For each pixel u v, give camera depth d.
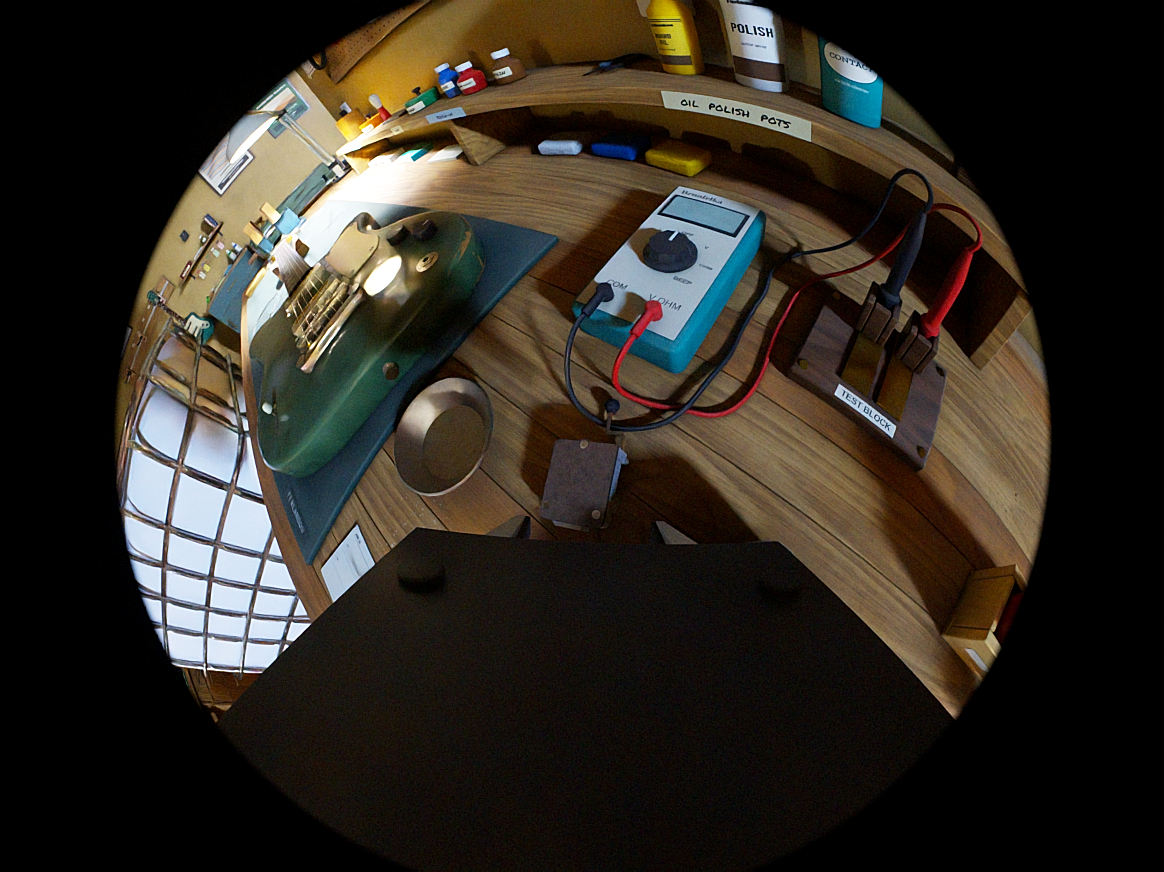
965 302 0.178
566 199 0.342
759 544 0.053
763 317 0.235
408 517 0.260
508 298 0.306
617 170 0.342
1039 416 0.113
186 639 0.485
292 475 0.290
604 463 0.206
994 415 0.146
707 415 0.220
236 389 0.951
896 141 0.108
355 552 0.262
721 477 0.209
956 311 0.181
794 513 0.189
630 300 0.224
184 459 0.507
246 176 1.287
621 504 0.220
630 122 0.363
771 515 0.193
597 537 0.217
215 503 0.633
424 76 0.395
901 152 0.104
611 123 0.382
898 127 0.114
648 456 0.226
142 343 1.080
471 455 0.255
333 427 0.269
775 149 0.271
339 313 0.284
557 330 0.278
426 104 0.390
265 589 0.852
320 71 0.376
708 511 0.204
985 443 0.146
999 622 0.068
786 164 0.281
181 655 0.438
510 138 0.443
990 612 0.078
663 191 0.309
